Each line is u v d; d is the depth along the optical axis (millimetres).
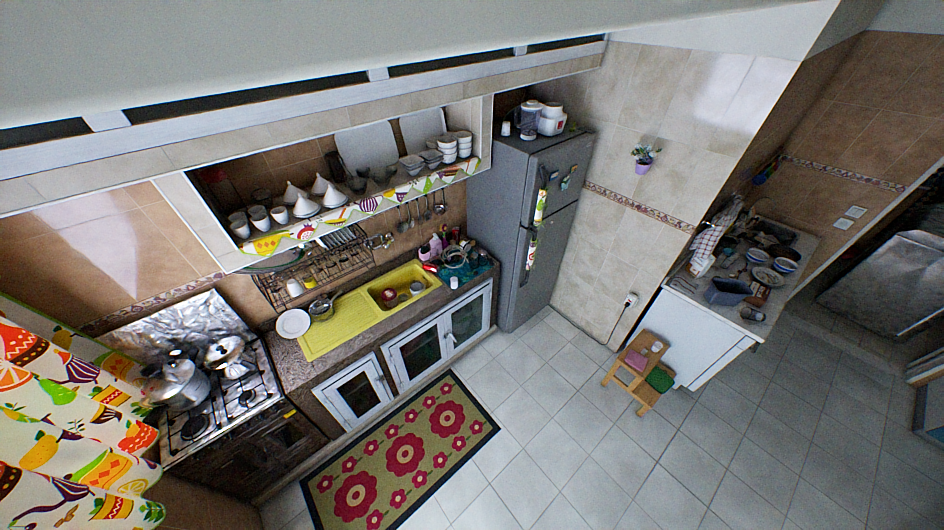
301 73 72
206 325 1545
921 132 1890
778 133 1851
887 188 2090
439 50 90
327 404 1808
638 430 2220
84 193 715
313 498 1946
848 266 3146
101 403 1195
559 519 1857
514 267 2228
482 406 2359
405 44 83
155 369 1321
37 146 636
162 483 1300
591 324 2758
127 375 1358
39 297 1143
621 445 2149
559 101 2016
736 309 1930
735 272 2175
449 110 1812
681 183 1671
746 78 1294
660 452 2113
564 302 2915
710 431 2207
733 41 1275
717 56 1333
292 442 1842
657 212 1844
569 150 1743
